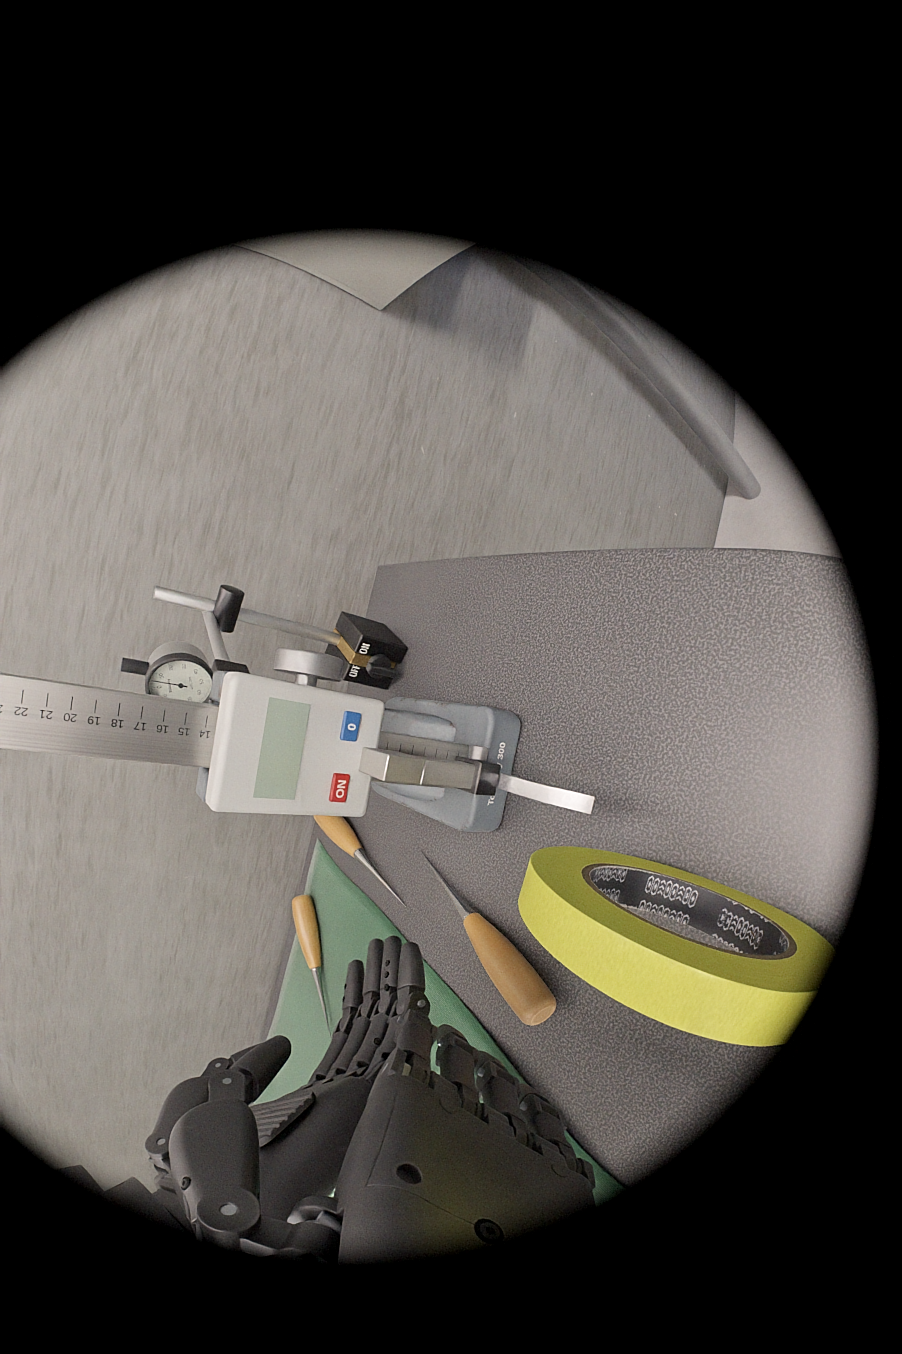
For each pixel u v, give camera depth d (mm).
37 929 505
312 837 573
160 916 578
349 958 467
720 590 212
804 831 171
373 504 551
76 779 483
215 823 577
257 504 488
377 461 536
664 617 237
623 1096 219
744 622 201
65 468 392
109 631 457
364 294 449
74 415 380
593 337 628
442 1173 95
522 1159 113
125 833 526
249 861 617
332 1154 139
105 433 399
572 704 283
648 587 246
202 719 221
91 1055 586
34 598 415
